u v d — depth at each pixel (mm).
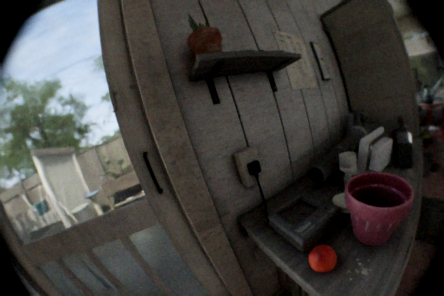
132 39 296
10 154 233
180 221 501
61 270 313
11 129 230
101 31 330
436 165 779
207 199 416
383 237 168
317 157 649
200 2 376
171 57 367
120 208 423
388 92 512
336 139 725
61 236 319
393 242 164
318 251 210
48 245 290
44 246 281
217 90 430
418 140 394
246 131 478
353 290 138
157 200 466
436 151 915
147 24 304
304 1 599
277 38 510
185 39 375
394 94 484
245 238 484
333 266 185
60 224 331
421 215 555
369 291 120
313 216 302
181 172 382
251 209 506
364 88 636
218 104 434
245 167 440
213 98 423
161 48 333
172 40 361
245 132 477
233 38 436
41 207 298
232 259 469
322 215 291
